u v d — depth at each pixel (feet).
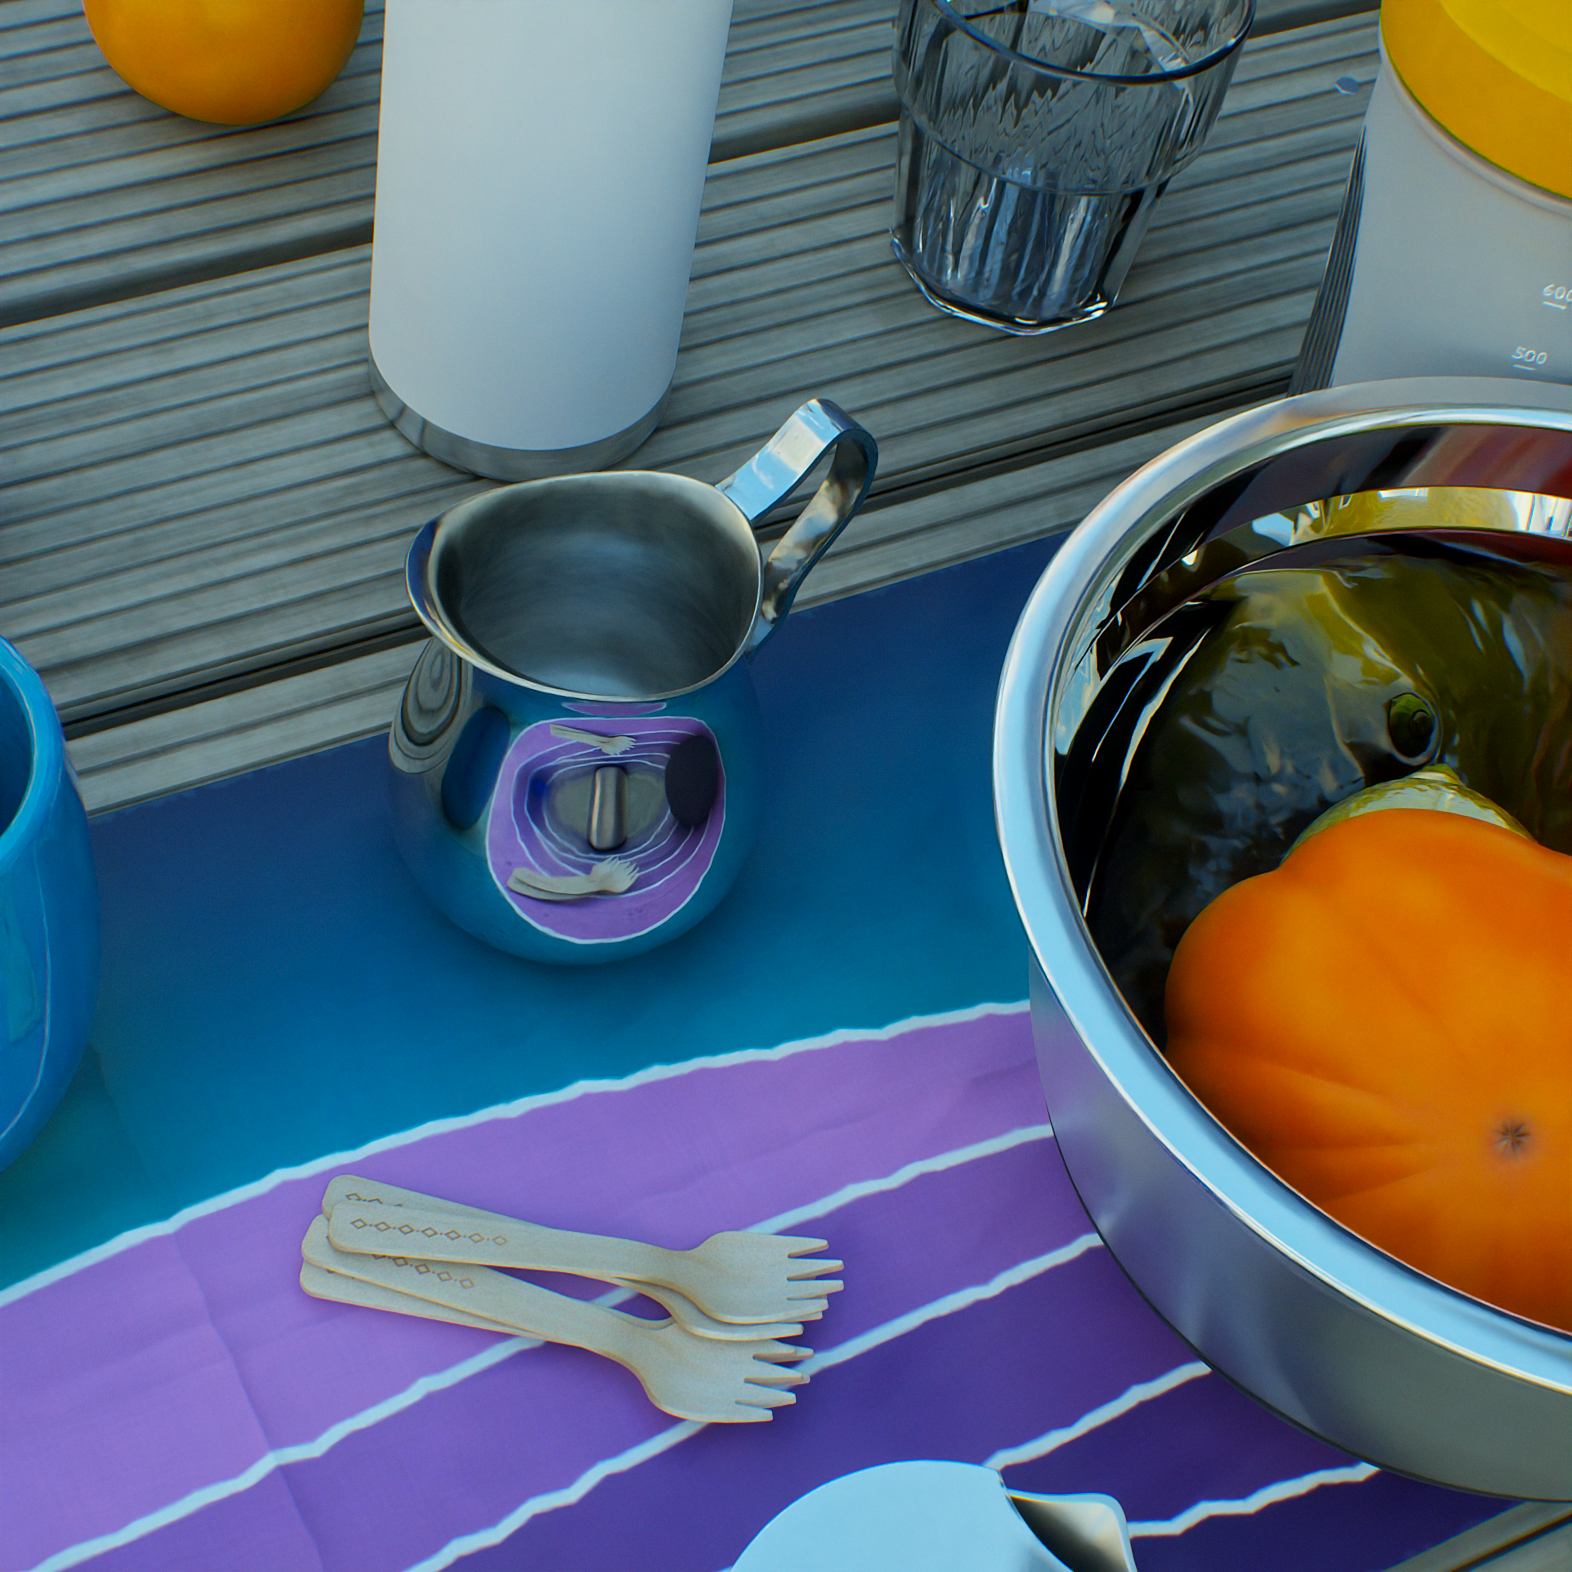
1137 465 2.554
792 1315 1.978
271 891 2.166
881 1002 2.183
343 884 2.179
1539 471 2.080
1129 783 2.118
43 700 1.793
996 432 2.555
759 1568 1.575
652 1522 1.926
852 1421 1.988
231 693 2.321
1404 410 2.028
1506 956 1.818
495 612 2.151
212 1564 1.869
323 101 2.682
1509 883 1.851
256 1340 1.962
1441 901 1.836
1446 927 1.826
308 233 2.587
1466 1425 1.754
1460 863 1.859
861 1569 1.582
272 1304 1.979
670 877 2.038
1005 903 2.252
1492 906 1.837
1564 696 2.198
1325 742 2.213
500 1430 1.949
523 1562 1.898
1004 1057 2.174
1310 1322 1.747
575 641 2.211
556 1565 1.900
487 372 2.342
